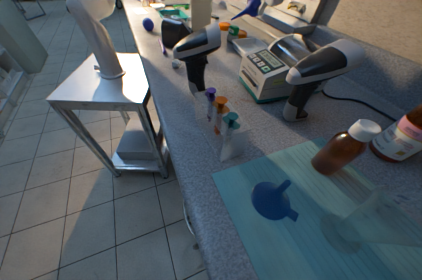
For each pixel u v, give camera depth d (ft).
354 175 1.006
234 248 0.759
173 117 1.308
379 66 1.476
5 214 3.525
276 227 0.812
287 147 1.145
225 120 1.302
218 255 0.741
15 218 3.487
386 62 1.428
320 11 1.837
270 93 1.359
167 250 3.191
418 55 1.300
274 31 2.442
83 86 2.471
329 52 0.926
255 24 2.766
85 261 3.051
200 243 0.778
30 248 3.155
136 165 3.812
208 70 1.798
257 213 0.852
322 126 1.287
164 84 1.603
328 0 1.763
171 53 2.043
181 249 3.208
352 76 1.687
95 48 2.286
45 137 4.891
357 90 1.623
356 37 1.628
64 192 3.859
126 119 4.458
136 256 3.118
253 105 1.431
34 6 13.717
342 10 1.673
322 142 1.171
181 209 3.684
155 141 2.965
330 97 1.508
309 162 1.058
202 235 0.790
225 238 0.784
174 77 1.689
